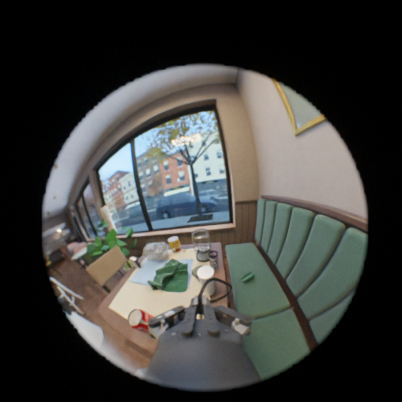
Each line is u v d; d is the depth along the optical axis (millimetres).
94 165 894
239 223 1262
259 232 856
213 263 394
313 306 140
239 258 808
